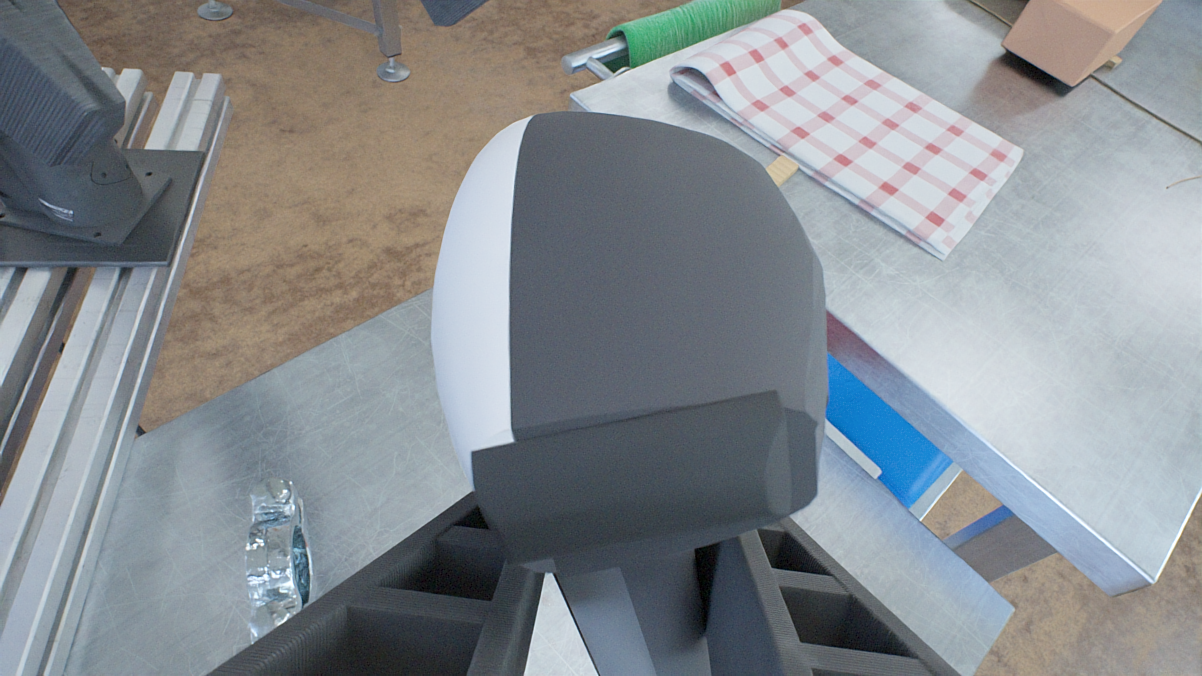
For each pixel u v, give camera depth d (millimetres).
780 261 52
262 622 345
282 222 1637
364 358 521
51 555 371
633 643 91
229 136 1778
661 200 57
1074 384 517
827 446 542
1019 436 479
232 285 1508
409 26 2204
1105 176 696
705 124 637
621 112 627
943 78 761
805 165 622
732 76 658
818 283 53
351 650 65
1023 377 513
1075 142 726
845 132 656
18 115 70
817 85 699
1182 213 678
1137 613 1394
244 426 474
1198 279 619
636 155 65
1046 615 1359
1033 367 520
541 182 62
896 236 586
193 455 457
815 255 57
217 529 431
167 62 1910
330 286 1549
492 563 78
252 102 1870
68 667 376
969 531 593
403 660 65
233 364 1395
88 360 445
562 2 2446
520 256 54
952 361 511
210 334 1427
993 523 550
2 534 374
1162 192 695
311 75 1979
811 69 714
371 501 458
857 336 513
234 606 407
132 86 599
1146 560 436
